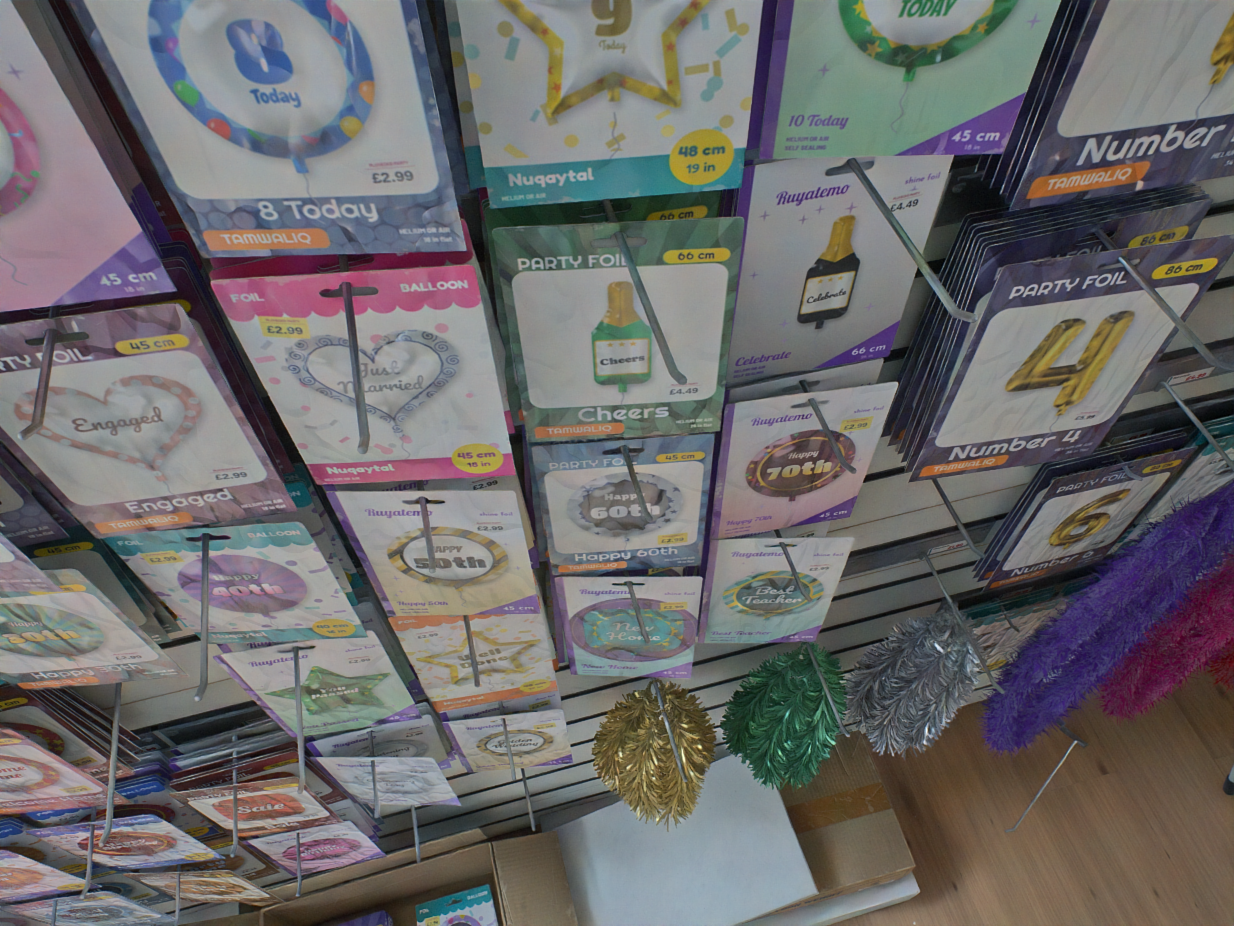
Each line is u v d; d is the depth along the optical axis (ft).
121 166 1.426
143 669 2.384
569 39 1.319
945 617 3.716
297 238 1.457
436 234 1.457
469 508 2.115
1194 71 1.719
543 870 4.926
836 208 1.819
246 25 1.165
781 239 1.846
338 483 2.041
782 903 4.664
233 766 3.251
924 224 1.920
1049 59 1.737
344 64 1.211
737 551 2.787
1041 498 3.336
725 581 2.943
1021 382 2.358
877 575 3.835
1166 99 1.761
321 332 1.641
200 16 1.155
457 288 1.580
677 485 2.304
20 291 1.427
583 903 5.001
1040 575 3.953
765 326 2.050
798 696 3.540
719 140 1.486
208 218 1.421
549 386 1.943
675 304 1.763
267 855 3.986
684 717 3.562
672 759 3.606
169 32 1.172
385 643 2.825
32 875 3.343
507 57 1.335
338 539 2.389
